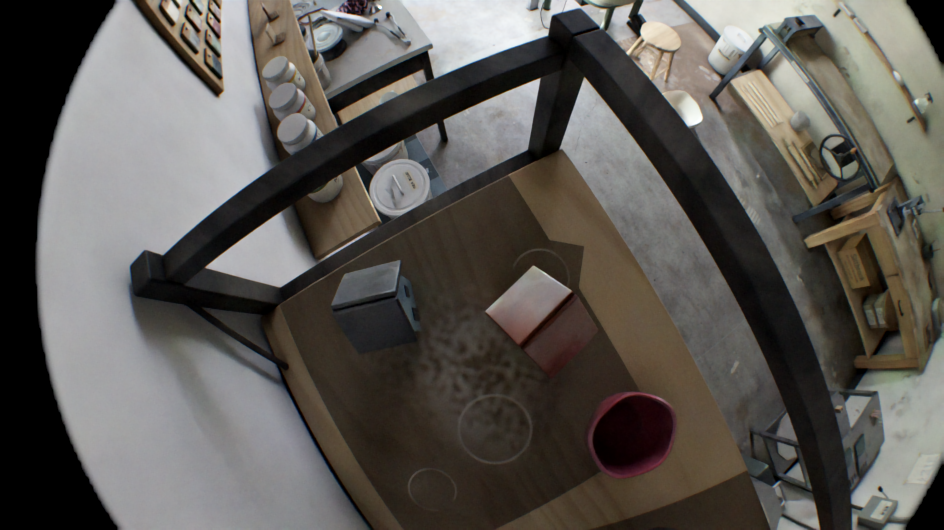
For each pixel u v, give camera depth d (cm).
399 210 136.9
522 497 34.4
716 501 34.6
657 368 37.9
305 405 35.2
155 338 19.2
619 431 35.6
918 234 135.6
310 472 30.4
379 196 137.5
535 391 36.9
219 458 19.8
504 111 222.5
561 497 34.6
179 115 32.8
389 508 33.3
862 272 176.1
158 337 19.6
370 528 33.0
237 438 23.4
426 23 237.7
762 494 107.4
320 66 114.7
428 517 33.4
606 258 40.1
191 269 21.3
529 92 226.5
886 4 74.4
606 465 32.0
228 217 21.0
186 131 34.2
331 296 37.9
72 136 10.3
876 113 143.3
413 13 240.0
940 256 121.7
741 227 20.3
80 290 11.5
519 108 223.4
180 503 12.8
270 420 29.6
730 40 207.3
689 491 34.9
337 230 67.9
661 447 32.3
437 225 40.0
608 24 228.3
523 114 222.6
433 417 35.9
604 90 23.5
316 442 35.1
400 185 138.8
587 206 41.3
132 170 21.3
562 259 39.9
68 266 10.3
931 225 125.9
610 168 217.6
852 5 108.6
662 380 37.6
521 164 44.1
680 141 21.3
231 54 59.0
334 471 34.7
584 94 228.4
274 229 54.1
